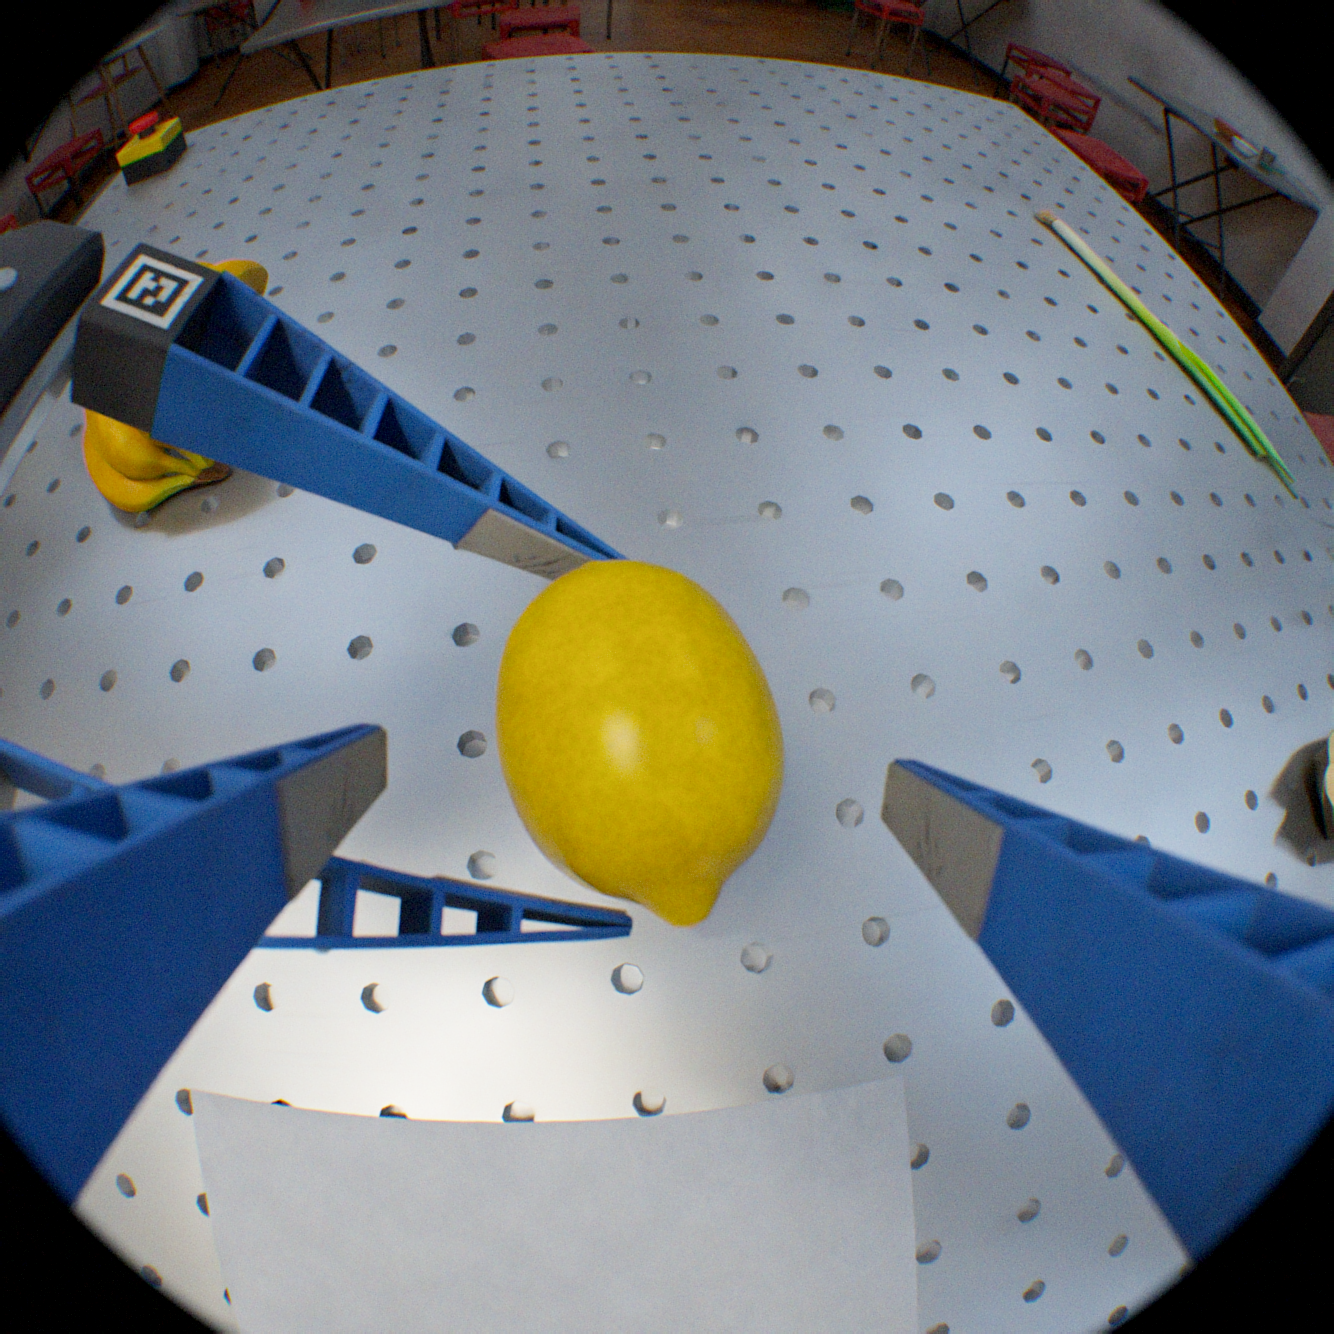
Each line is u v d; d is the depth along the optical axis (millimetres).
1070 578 361
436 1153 222
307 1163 211
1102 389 445
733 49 2909
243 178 538
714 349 418
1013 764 311
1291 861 290
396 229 474
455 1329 182
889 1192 222
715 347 419
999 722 320
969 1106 240
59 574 322
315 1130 219
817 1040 254
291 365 130
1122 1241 202
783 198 520
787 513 364
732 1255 209
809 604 341
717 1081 245
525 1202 216
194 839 54
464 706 307
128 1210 178
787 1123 237
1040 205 590
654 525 355
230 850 61
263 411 116
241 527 342
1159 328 487
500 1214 212
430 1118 229
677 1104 240
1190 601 364
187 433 119
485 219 480
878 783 304
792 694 320
